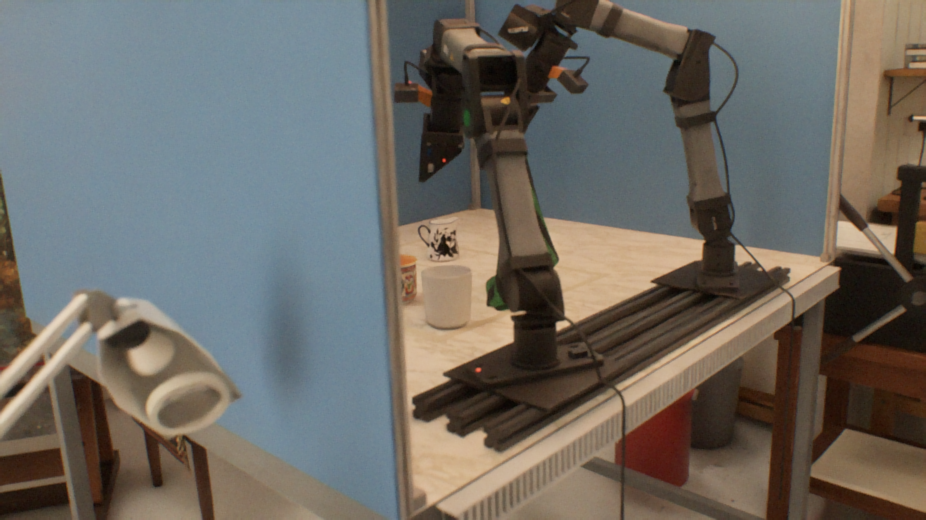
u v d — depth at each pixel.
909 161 2.788
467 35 1.254
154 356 0.730
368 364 0.789
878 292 1.952
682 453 2.503
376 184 0.727
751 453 2.730
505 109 1.136
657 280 1.508
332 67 0.735
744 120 1.825
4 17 1.289
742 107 1.822
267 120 0.825
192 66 0.907
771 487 2.241
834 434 2.471
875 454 2.323
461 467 0.920
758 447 2.769
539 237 1.096
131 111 1.037
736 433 2.875
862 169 2.453
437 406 1.049
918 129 2.654
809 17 1.681
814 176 1.742
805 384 1.806
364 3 0.688
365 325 0.780
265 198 0.857
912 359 1.905
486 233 2.111
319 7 0.730
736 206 1.880
